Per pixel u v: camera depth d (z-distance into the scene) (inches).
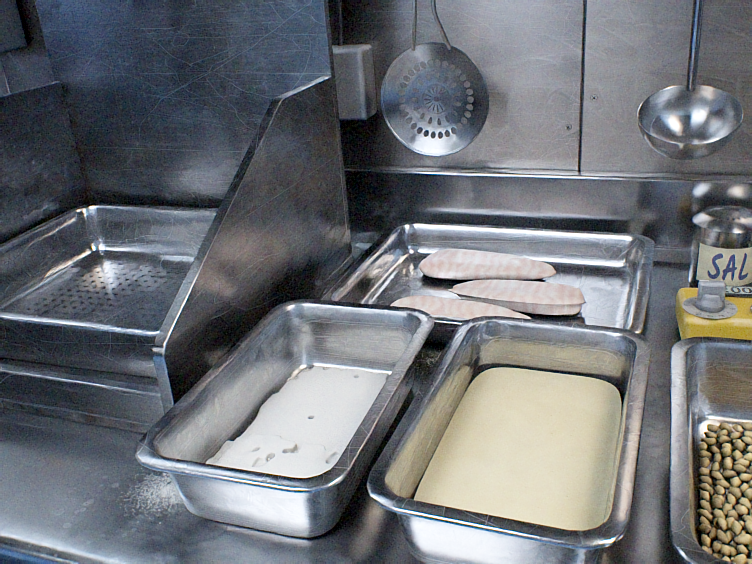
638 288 30.27
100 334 28.37
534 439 22.90
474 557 18.86
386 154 40.49
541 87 36.26
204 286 26.46
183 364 25.63
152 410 25.78
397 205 40.51
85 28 38.47
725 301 28.82
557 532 17.13
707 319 27.84
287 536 21.32
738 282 32.19
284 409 26.40
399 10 37.10
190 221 39.42
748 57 32.75
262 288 30.36
